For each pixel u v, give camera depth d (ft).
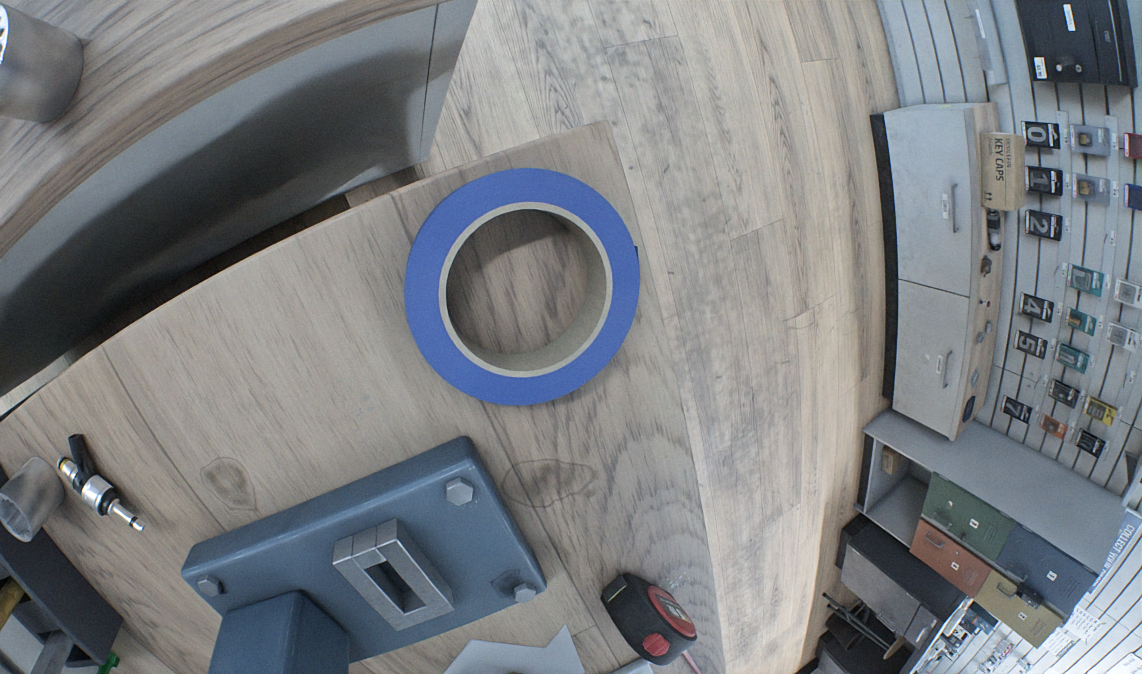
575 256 0.742
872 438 5.974
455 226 0.589
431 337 0.622
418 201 0.639
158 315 0.545
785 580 6.736
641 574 1.044
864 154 4.504
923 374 4.932
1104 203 2.148
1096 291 2.534
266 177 1.116
